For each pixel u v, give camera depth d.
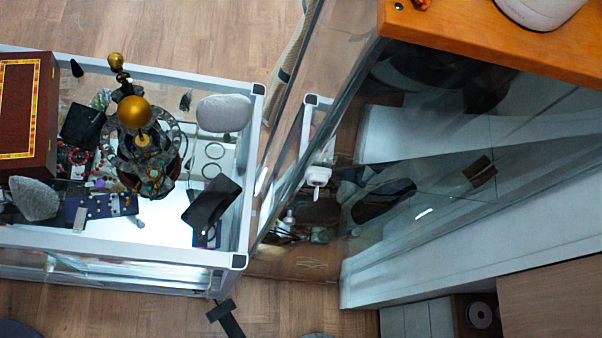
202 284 1.453
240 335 1.744
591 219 0.680
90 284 1.600
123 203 1.198
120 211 1.182
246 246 0.996
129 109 0.741
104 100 0.984
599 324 0.651
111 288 1.625
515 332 0.837
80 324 1.617
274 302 1.832
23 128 0.888
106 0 2.185
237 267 0.973
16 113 0.896
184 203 1.531
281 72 1.180
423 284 1.203
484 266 0.948
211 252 0.972
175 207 1.518
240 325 1.763
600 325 0.649
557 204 0.755
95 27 2.111
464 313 1.255
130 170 0.854
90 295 1.665
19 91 0.915
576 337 0.691
